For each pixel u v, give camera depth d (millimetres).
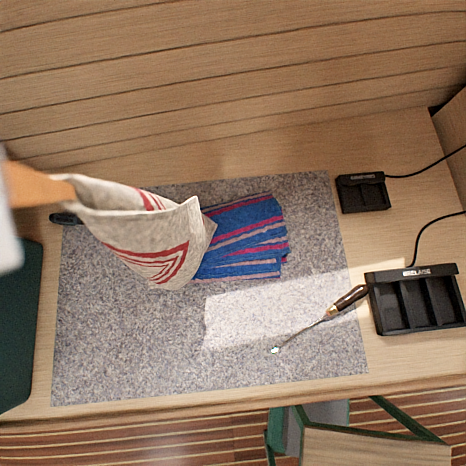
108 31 369
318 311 565
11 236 77
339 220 619
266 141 675
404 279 538
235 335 554
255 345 548
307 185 642
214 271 569
